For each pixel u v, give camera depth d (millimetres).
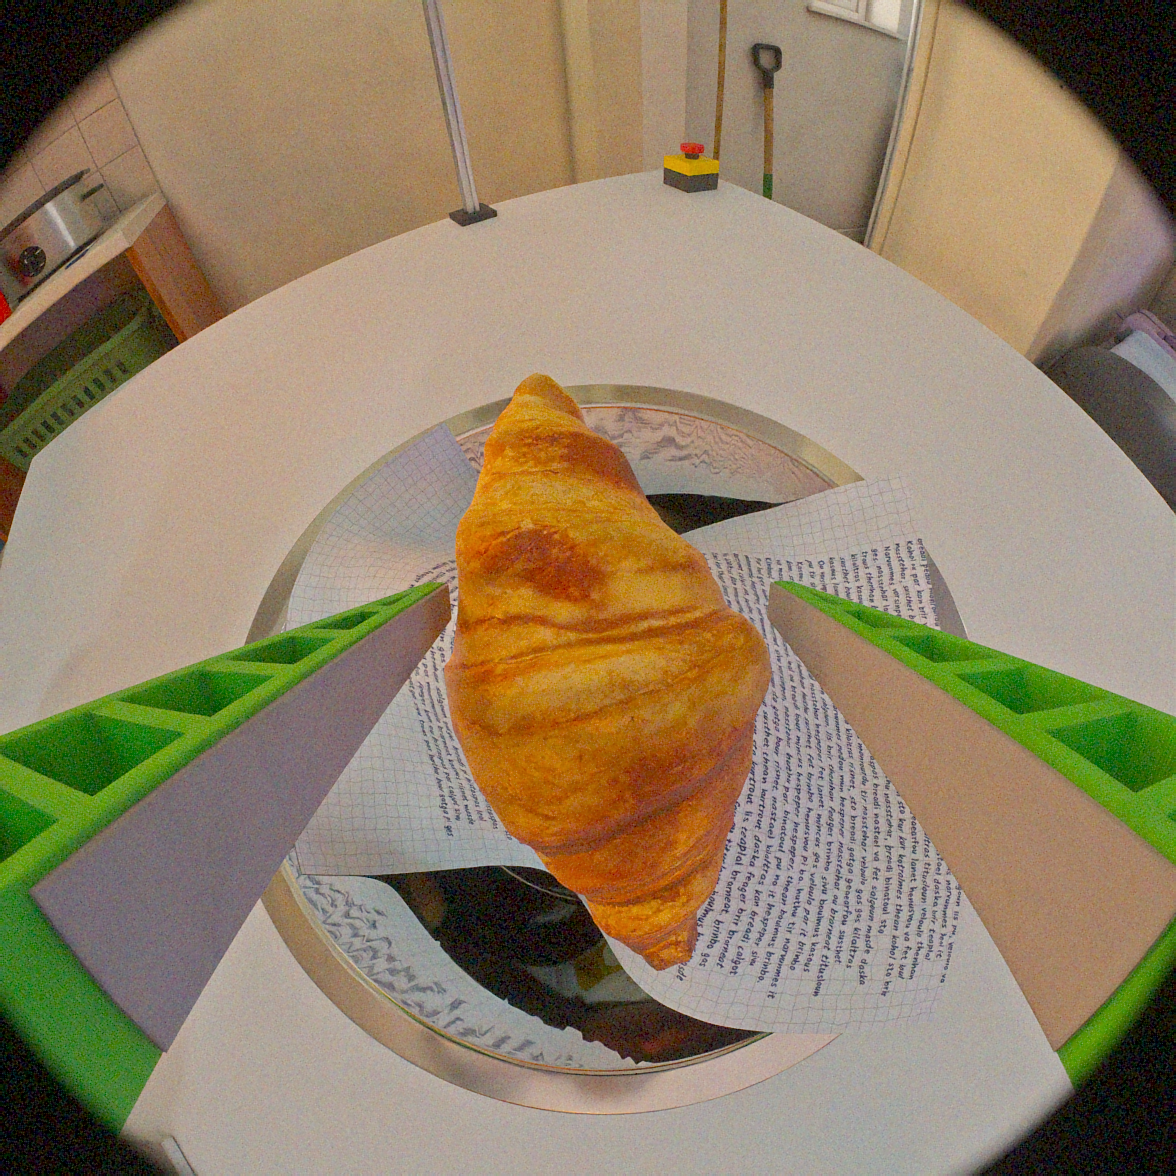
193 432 444
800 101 1253
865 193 1760
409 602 84
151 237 655
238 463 406
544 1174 149
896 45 1028
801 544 209
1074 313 491
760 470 224
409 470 224
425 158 1060
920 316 460
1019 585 288
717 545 215
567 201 650
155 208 692
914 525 179
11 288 494
